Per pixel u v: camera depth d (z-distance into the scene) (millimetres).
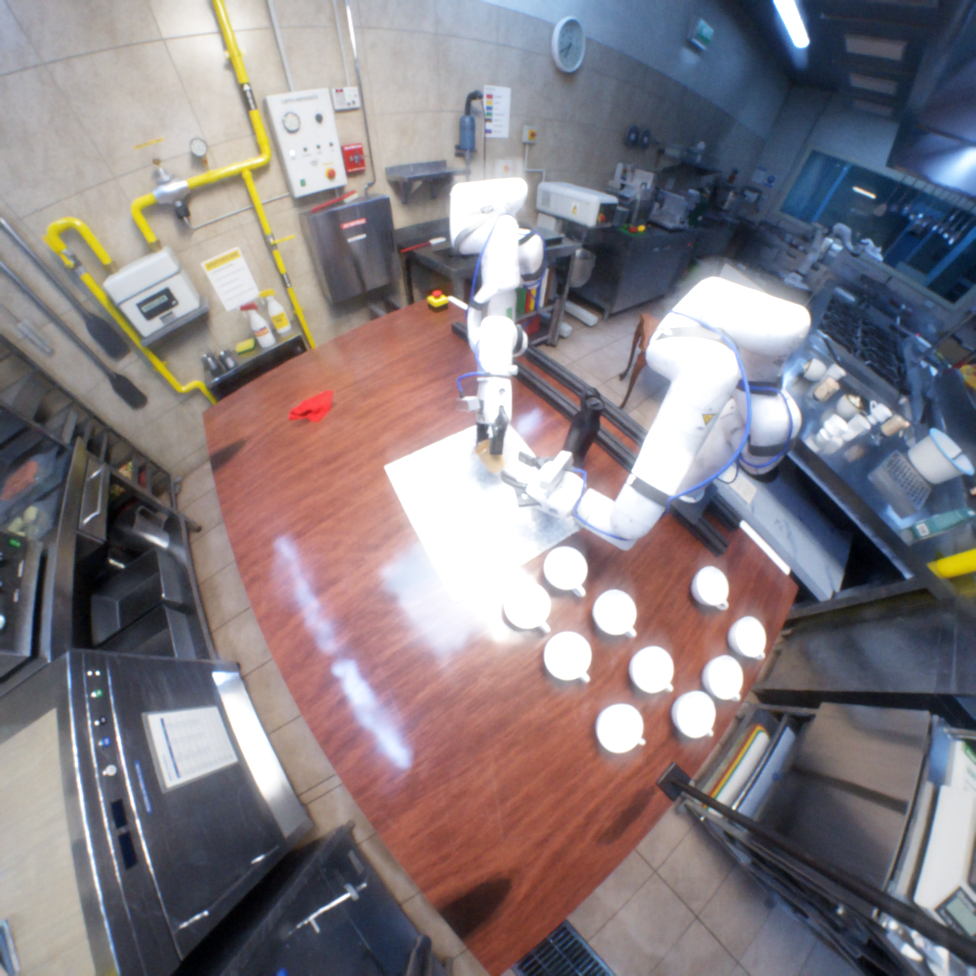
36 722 335
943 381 1038
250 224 1089
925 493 691
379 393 996
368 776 462
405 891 733
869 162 1944
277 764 868
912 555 586
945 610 497
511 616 624
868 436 855
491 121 1303
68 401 957
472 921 316
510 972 562
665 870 741
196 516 1599
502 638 623
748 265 1786
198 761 580
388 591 671
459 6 758
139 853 304
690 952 547
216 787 570
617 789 446
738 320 323
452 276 1448
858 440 837
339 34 675
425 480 819
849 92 1176
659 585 675
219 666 958
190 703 700
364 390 1005
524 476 828
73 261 652
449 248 1545
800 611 1064
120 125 525
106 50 370
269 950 299
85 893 205
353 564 701
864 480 732
